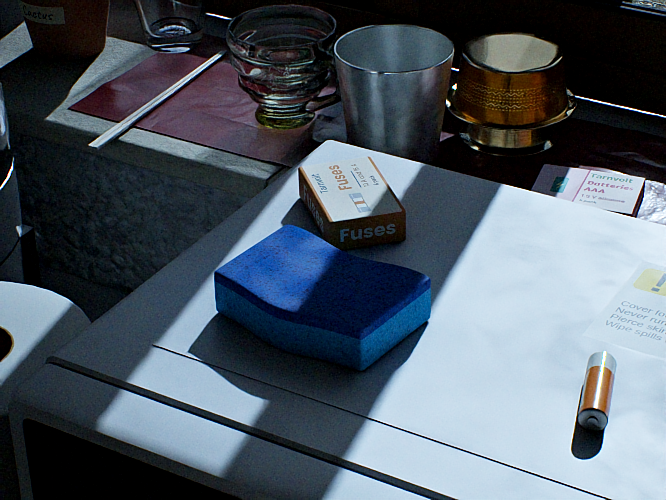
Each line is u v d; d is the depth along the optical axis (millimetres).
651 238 963
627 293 912
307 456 798
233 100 1383
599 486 771
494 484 774
